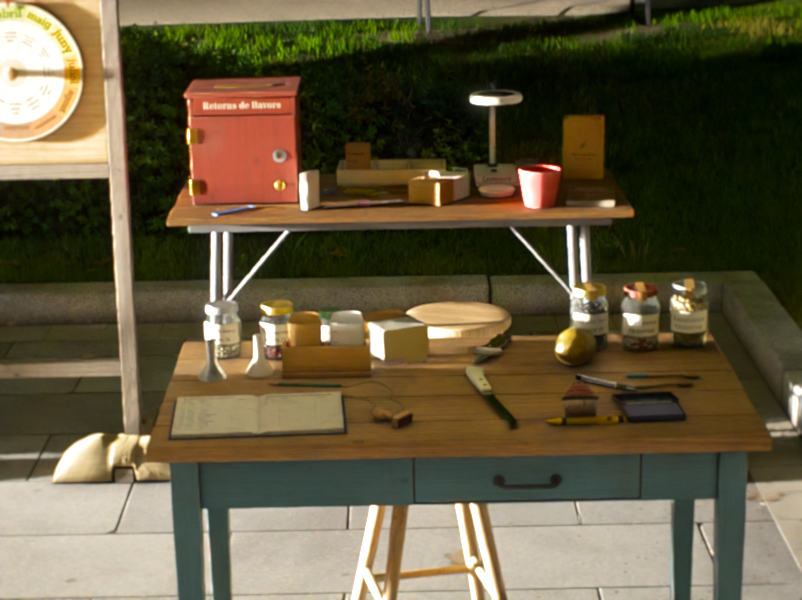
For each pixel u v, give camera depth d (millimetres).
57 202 7507
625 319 3763
